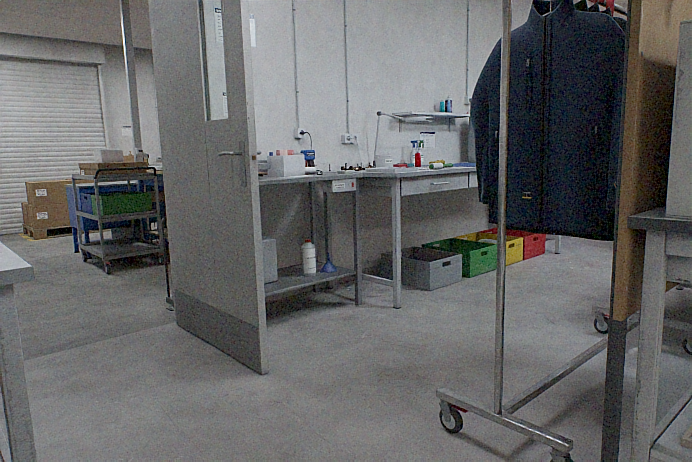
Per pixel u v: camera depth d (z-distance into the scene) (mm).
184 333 2959
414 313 3205
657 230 1130
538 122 1718
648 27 1139
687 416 1374
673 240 1144
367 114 4017
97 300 3687
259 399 2145
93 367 2516
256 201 2251
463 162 4869
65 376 2422
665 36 1220
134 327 3086
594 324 2797
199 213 2658
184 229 2831
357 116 3947
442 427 1893
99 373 2445
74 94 7464
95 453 1787
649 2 1128
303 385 2262
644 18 1117
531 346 2630
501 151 1548
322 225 3818
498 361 1654
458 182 3609
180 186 2798
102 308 3489
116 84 7863
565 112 1639
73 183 4908
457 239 4544
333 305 3416
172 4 2586
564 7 1608
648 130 1206
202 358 2591
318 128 3699
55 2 5347
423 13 4342
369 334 2863
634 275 1243
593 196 1612
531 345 2643
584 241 5408
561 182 1683
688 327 2450
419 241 4619
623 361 1252
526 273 4127
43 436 1905
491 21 5032
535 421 1916
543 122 1758
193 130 2587
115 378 2385
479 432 1853
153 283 4131
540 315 3104
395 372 2368
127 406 2116
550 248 5092
